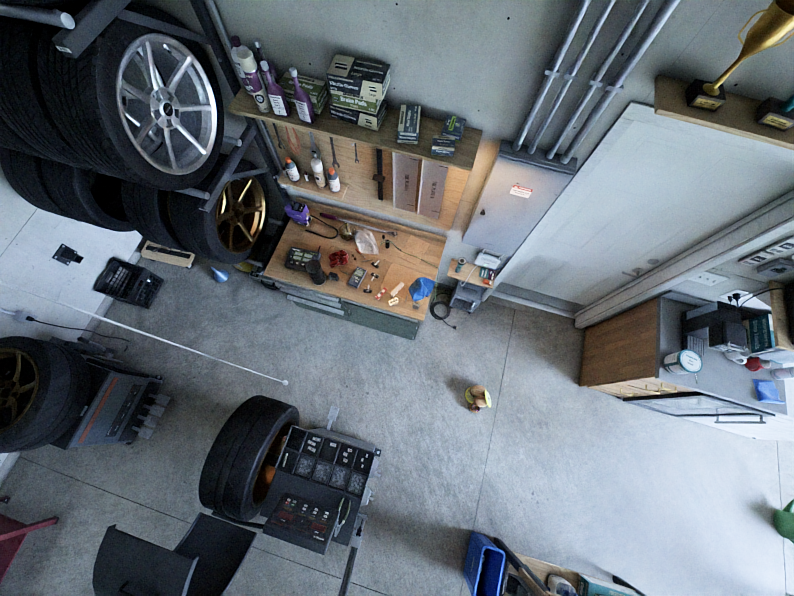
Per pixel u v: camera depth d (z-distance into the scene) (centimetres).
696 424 280.4
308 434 191.3
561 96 118.7
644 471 267.1
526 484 262.3
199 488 168.9
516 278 284.0
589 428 277.7
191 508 251.1
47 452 261.3
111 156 121.8
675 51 99.7
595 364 274.0
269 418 186.1
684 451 272.9
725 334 179.8
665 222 178.7
